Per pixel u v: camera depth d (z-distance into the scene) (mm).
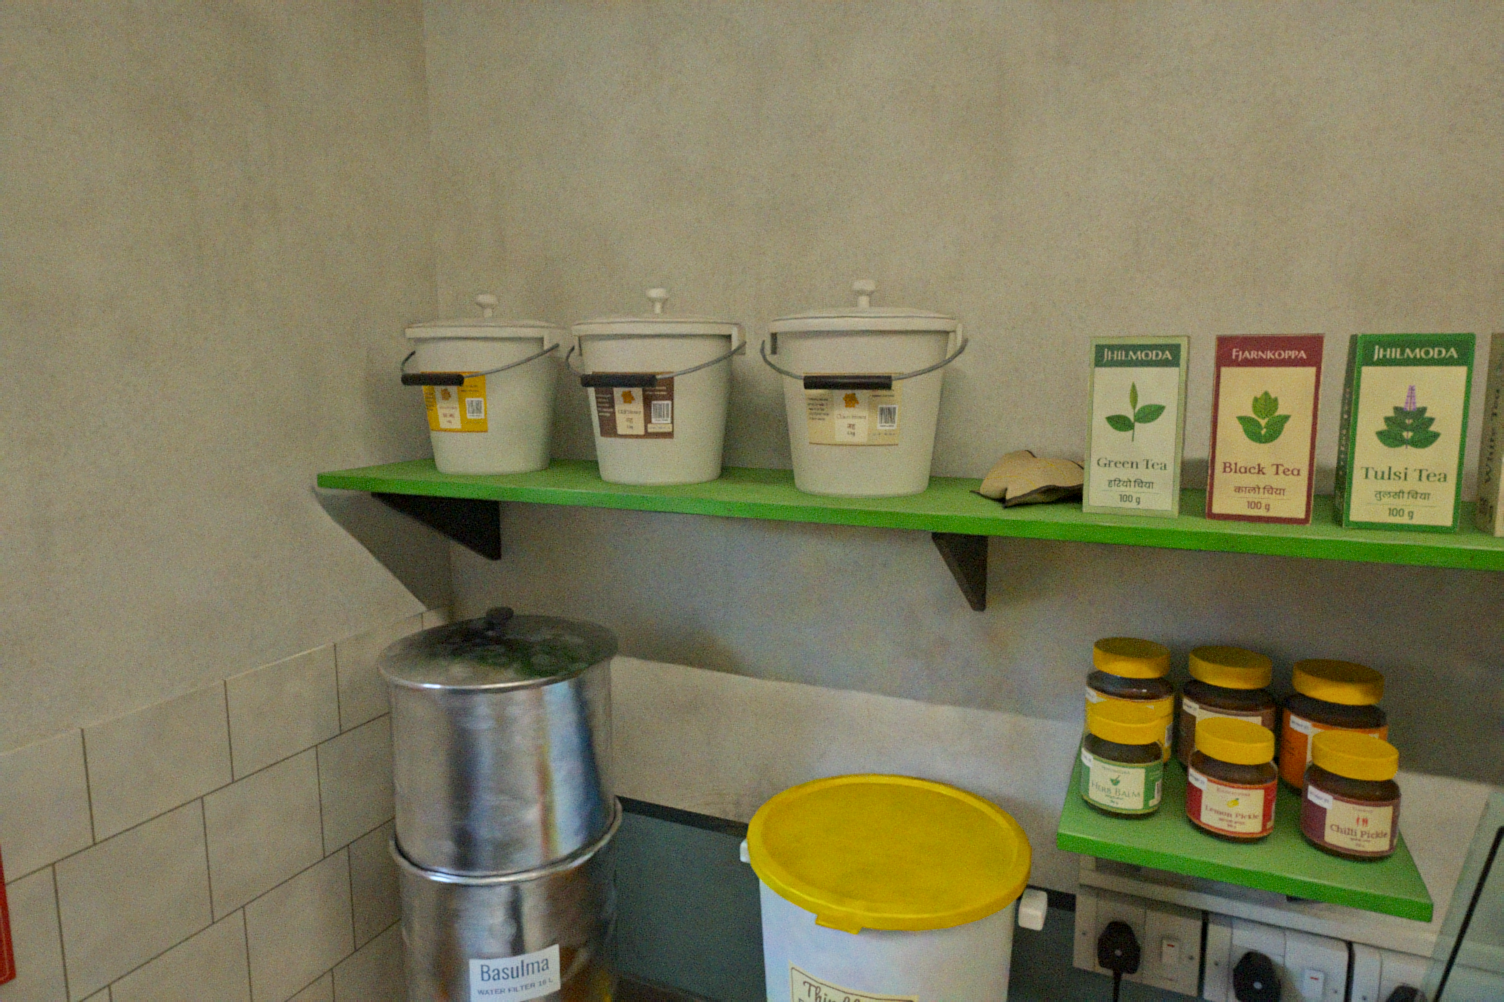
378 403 1235
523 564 1320
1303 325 899
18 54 837
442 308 1322
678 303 1169
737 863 1237
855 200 1062
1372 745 765
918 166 1028
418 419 1302
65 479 891
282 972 1134
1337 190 874
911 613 1096
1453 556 664
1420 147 845
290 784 1131
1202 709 882
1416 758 906
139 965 972
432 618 1335
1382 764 739
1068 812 837
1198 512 805
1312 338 721
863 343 858
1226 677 869
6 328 840
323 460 1160
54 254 872
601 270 1209
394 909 1297
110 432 926
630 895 1316
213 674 1040
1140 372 774
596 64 1174
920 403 888
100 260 910
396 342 1258
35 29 849
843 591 1127
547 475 1082
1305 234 889
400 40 1238
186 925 1018
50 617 885
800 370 895
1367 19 849
